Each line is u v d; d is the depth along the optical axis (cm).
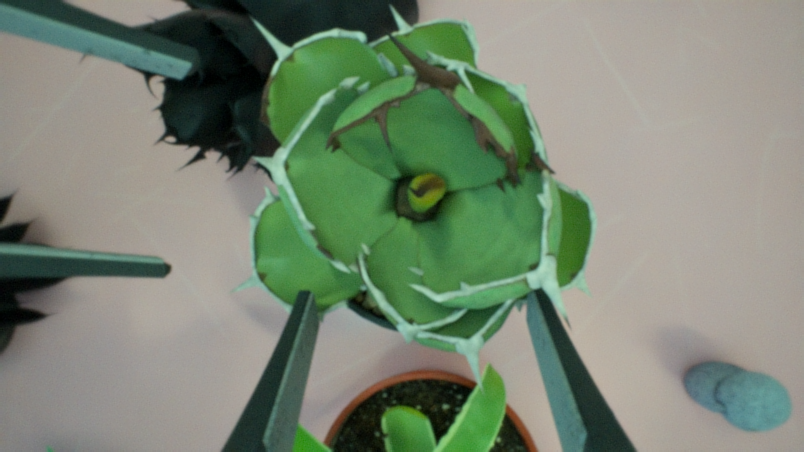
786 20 43.3
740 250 42.5
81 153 46.1
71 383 45.0
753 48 43.3
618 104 43.7
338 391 43.7
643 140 43.4
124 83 46.3
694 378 40.1
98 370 45.0
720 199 42.8
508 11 44.7
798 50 43.1
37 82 46.7
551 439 42.5
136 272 12.1
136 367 44.8
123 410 44.7
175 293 45.0
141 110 46.0
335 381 43.8
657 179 43.2
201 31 32.2
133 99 46.1
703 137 43.2
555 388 12.3
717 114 43.2
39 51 46.9
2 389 45.3
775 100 43.0
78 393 45.0
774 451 41.5
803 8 43.3
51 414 45.0
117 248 45.5
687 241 42.8
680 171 43.1
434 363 43.4
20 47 47.0
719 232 42.7
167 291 45.0
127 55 12.5
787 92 43.0
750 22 43.5
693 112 43.3
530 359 43.0
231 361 44.4
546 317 13.5
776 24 43.3
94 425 44.7
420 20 45.1
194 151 45.6
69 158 46.2
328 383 43.8
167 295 45.0
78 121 46.3
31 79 46.8
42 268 11.0
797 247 42.3
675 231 42.9
